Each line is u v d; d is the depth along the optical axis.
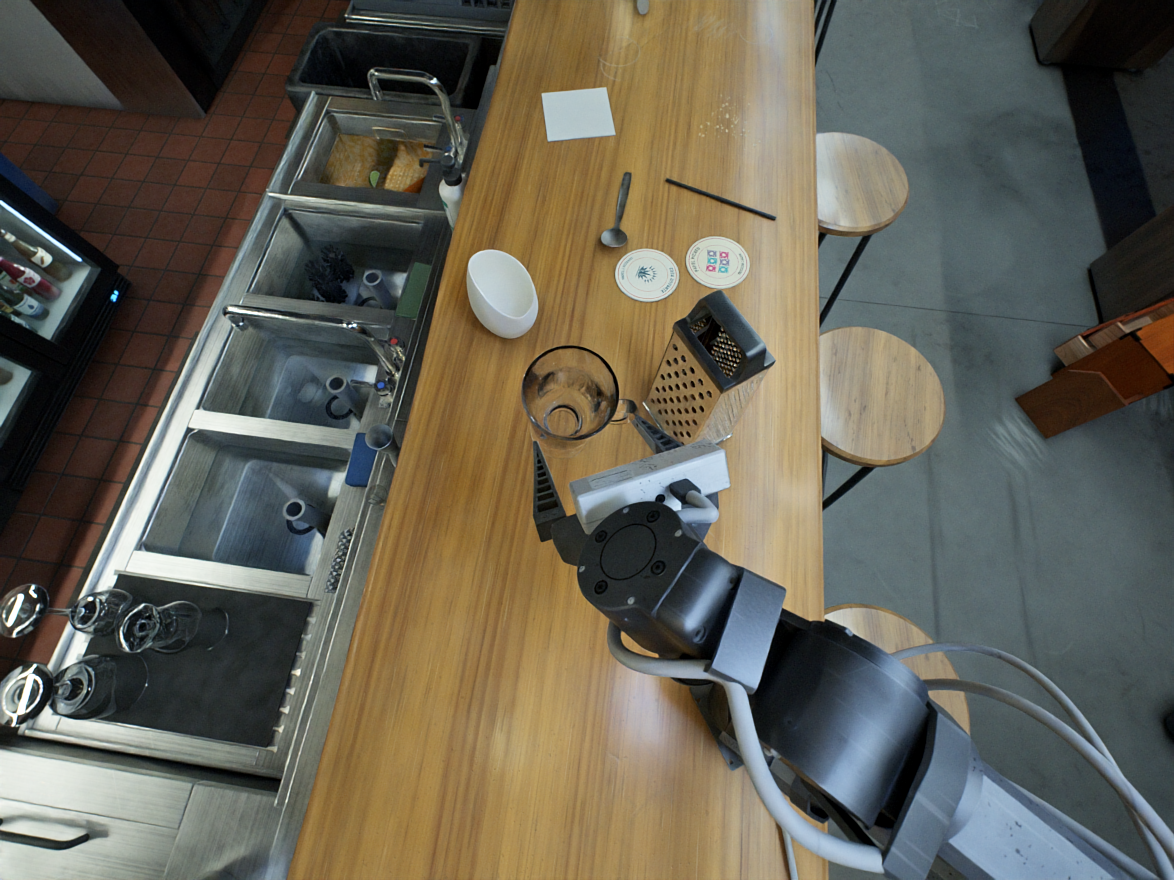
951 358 1.952
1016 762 1.495
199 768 0.832
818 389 0.730
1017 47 2.547
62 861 0.742
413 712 0.591
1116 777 0.248
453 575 0.644
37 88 2.390
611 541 0.244
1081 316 2.011
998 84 2.458
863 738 0.187
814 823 0.552
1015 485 1.780
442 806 0.559
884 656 0.198
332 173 1.415
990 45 2.553
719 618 0.205
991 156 2.301
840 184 1.262
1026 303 2.034
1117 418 1.863
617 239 0.820
